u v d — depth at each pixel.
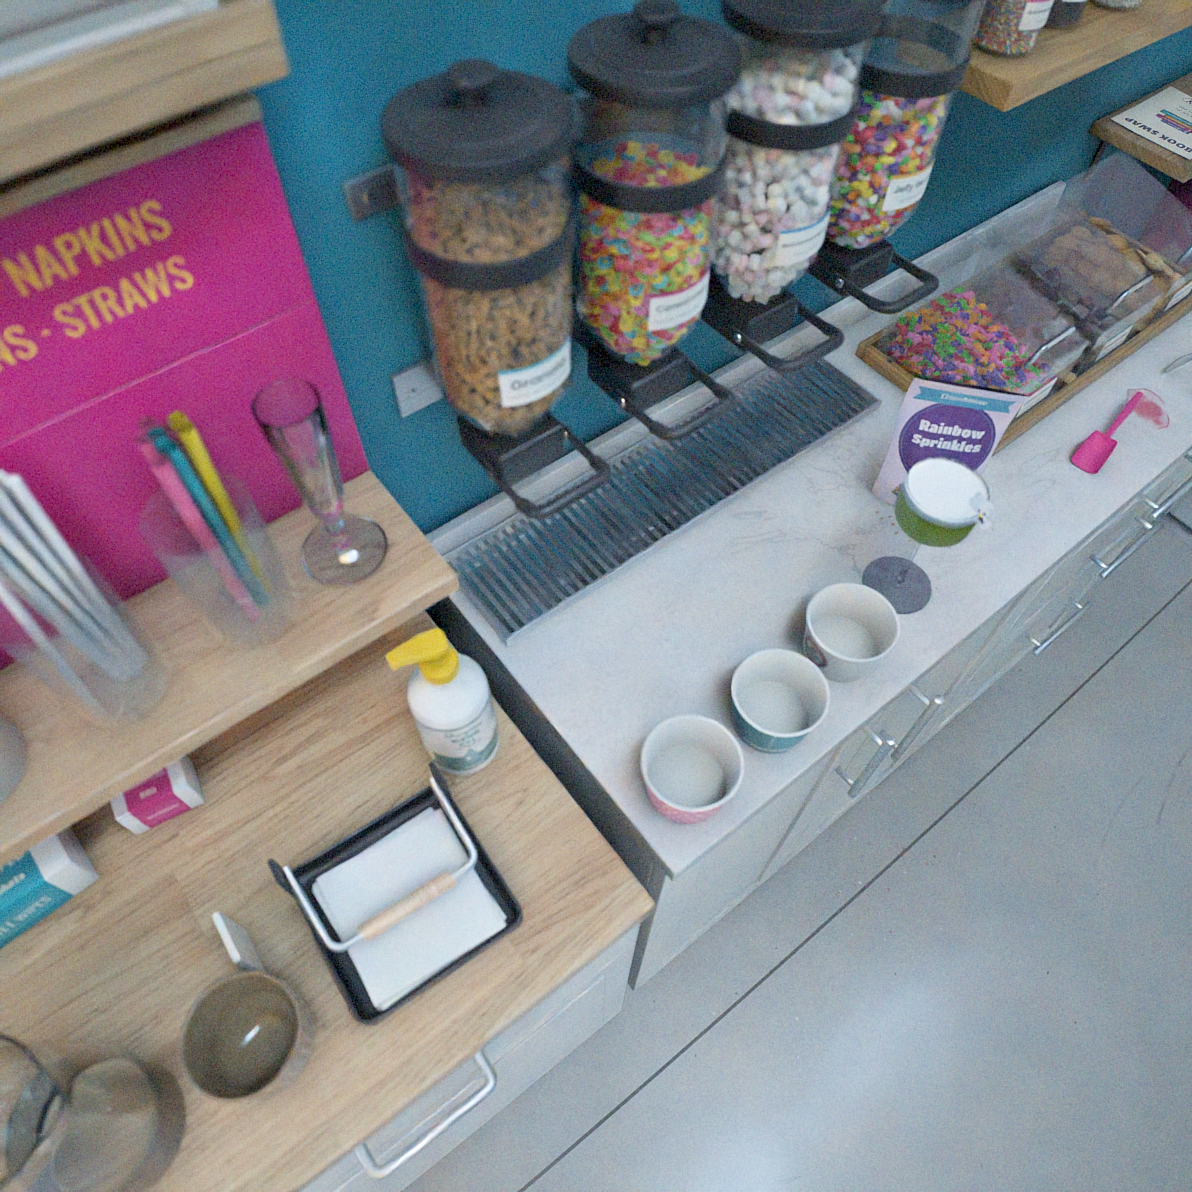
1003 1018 1.538
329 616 0.710
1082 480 1.057
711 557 0.990
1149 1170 1.401
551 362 0.661
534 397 0.677
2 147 0.384
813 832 1.508
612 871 0.796
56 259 0.503
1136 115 1.298
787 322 0.881
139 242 0.527
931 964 1.590
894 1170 1.409
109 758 0.641
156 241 0.534
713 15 0.711
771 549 0.997
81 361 0.556
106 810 0.824
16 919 0.739
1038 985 1.568
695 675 0.907
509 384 0.656
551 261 0.585
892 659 0.918
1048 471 1.065
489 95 0.537
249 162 0.537
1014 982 1.571
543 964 0.751
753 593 0.964
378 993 0.713
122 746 0.646
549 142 0.518
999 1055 1.504
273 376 0.662
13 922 0.738
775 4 0.620
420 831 0.787
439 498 0.931
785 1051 1.511
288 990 0.660
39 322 0.521
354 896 0.757
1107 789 1.776
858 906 1.649
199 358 0.611
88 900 0.777
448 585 0.736
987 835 1.725
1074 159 1.340
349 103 0.574
